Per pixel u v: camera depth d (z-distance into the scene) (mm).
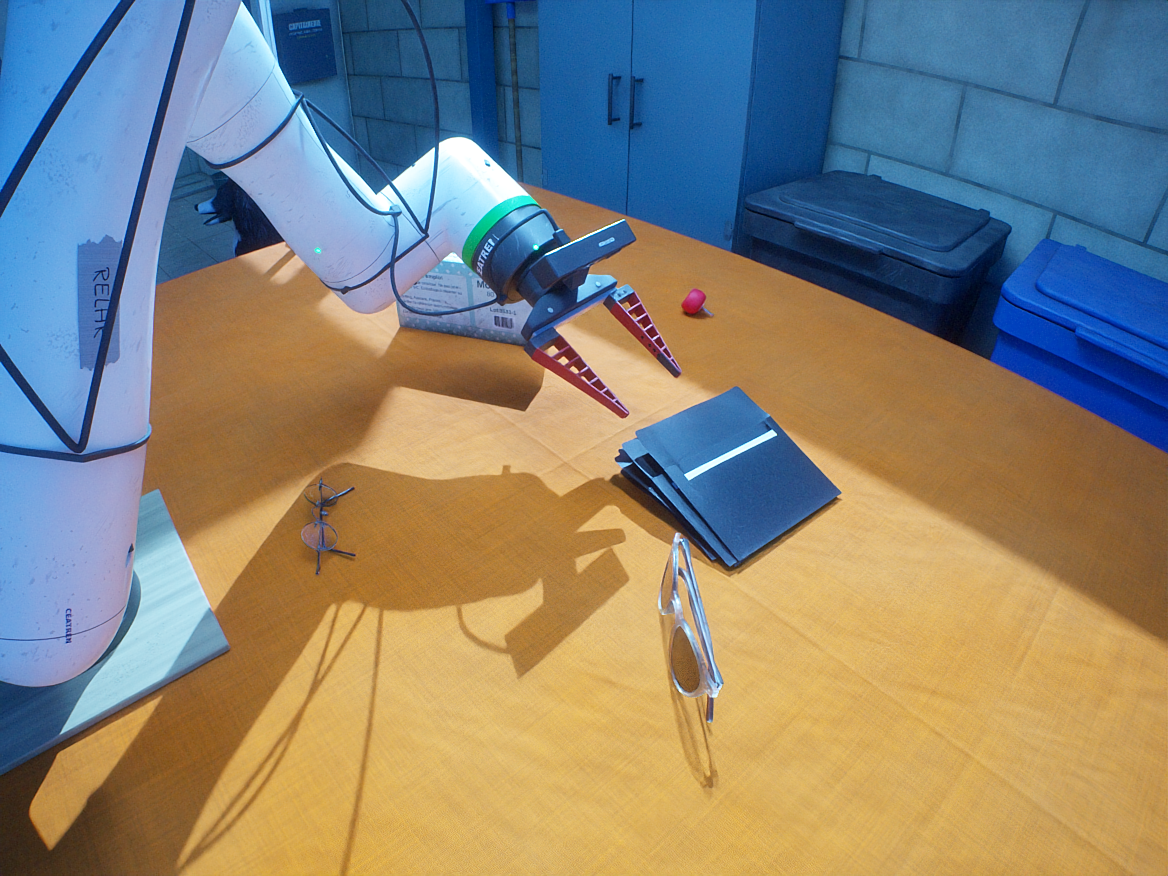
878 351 884
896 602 532
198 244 3830
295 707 459
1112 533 583
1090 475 661
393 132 3156
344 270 626
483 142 2502
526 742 442
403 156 3189
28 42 211
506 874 367
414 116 2958
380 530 610
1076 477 659
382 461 693
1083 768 388
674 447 641
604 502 640
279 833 380
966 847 357
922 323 1100
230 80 422
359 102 3265
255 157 490
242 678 476
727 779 416
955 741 422
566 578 564
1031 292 932
